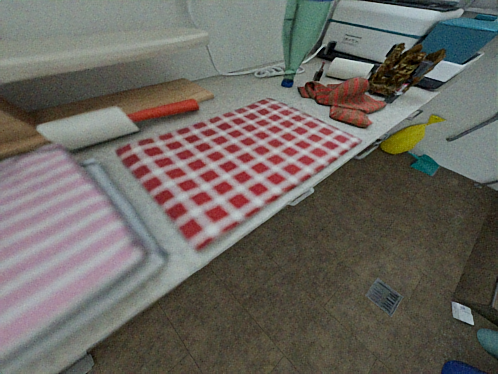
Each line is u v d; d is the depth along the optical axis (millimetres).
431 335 745
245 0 329
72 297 100
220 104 330
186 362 659
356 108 325
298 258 917
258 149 246
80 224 126
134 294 137
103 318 127
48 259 113
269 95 363
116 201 174
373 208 1138
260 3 349
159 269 149
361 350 705
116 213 141
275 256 918
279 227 1022
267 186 203
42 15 210
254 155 238
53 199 138
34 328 92
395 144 1380
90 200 139
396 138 1354
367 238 1006
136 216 170
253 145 251
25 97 258
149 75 334
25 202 137
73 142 213
